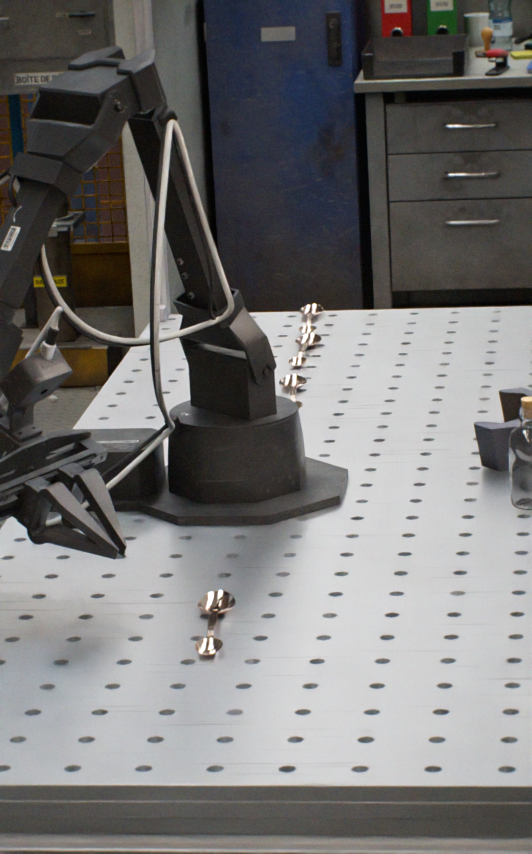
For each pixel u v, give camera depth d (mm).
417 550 2157
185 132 6213
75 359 6250
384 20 6447
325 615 2014
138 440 2348
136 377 2810
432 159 6119
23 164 2144
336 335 2956
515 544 2159
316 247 6551
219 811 1699
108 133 2117
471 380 2716
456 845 1704
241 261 6586
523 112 6061
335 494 2299
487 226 6148
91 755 1753
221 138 6503
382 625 1979
